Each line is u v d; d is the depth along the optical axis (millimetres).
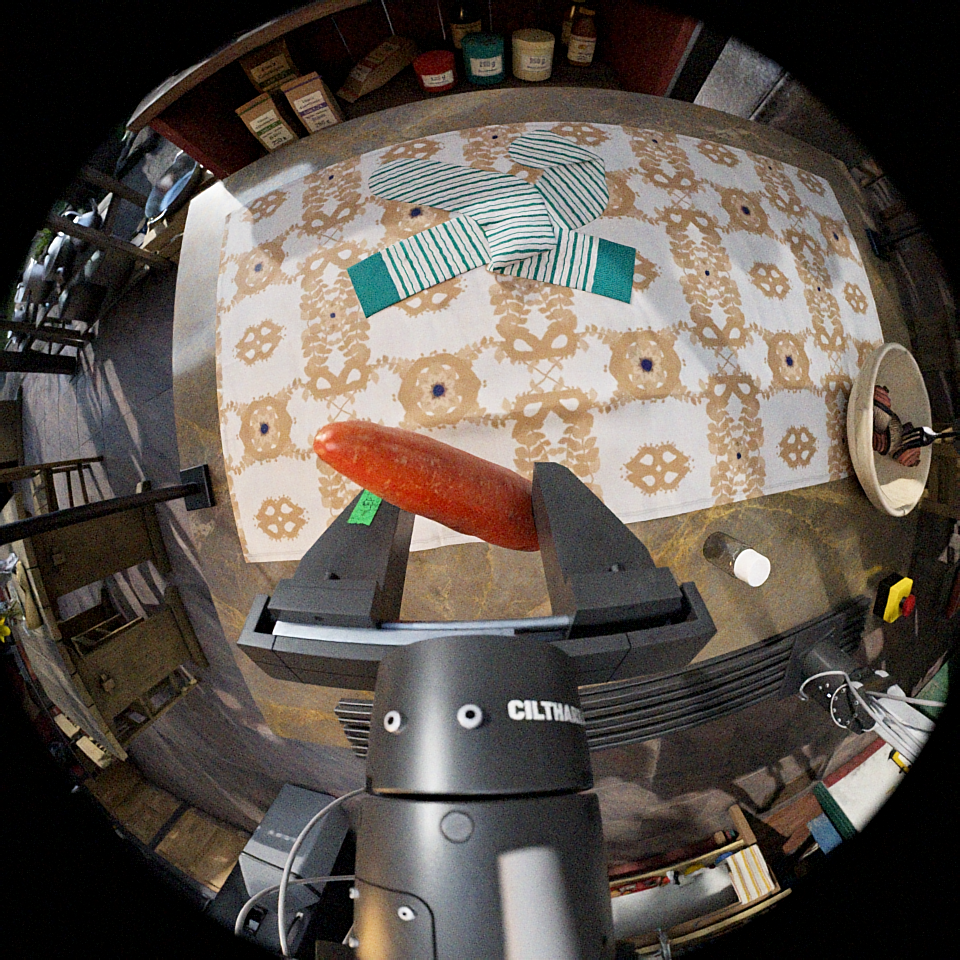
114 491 1240
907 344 284
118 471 1220
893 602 304
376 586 99
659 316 335
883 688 182
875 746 1118
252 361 372
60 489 1314
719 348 333
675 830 1321
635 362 344
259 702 450
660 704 372
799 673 339
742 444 346
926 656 1039
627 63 359
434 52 378
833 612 353
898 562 340
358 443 105
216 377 378
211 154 361
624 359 345
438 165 321
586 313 341
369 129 316
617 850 1366
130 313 1102
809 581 361
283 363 370
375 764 58
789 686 347
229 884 756
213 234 350
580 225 324
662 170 301
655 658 93
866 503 337
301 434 379
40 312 658
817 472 340
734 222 303
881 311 286
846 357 311
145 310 1094
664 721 376
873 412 261
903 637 1045
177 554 1239
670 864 1258
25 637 582
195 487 386
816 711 1146
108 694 686
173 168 669
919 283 732
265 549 404
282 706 445
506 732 58
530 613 390
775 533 357
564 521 130
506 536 170
